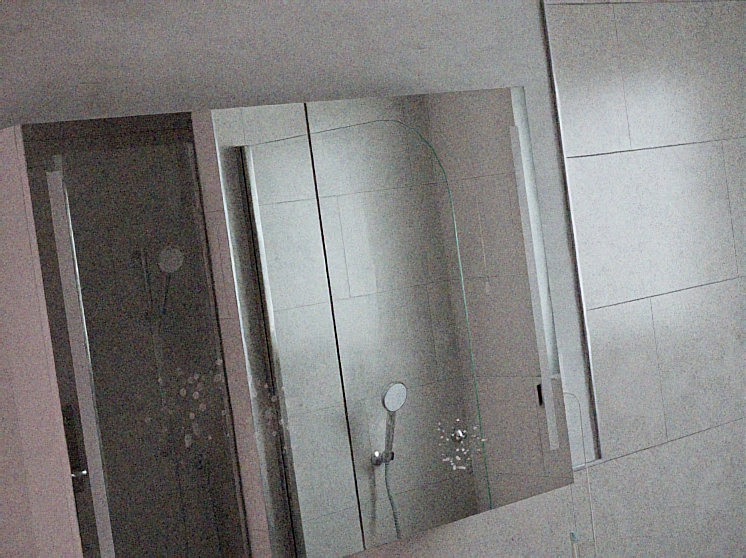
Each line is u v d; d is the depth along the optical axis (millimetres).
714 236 3305
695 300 3253
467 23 2878
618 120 3124
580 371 3027
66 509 2178
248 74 2552
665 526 3156
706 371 3265
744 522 3324
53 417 2171
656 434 3151
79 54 2351
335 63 2671
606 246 3082
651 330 3157
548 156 2999
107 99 2379
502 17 2938
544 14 3003
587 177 3056
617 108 3124
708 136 3309
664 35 3232
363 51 2713
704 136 3300
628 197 3132
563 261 3012
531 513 2910
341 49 2681
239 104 2537
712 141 3317
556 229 3004
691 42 3288
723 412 3295
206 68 2499
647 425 3135
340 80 2676
